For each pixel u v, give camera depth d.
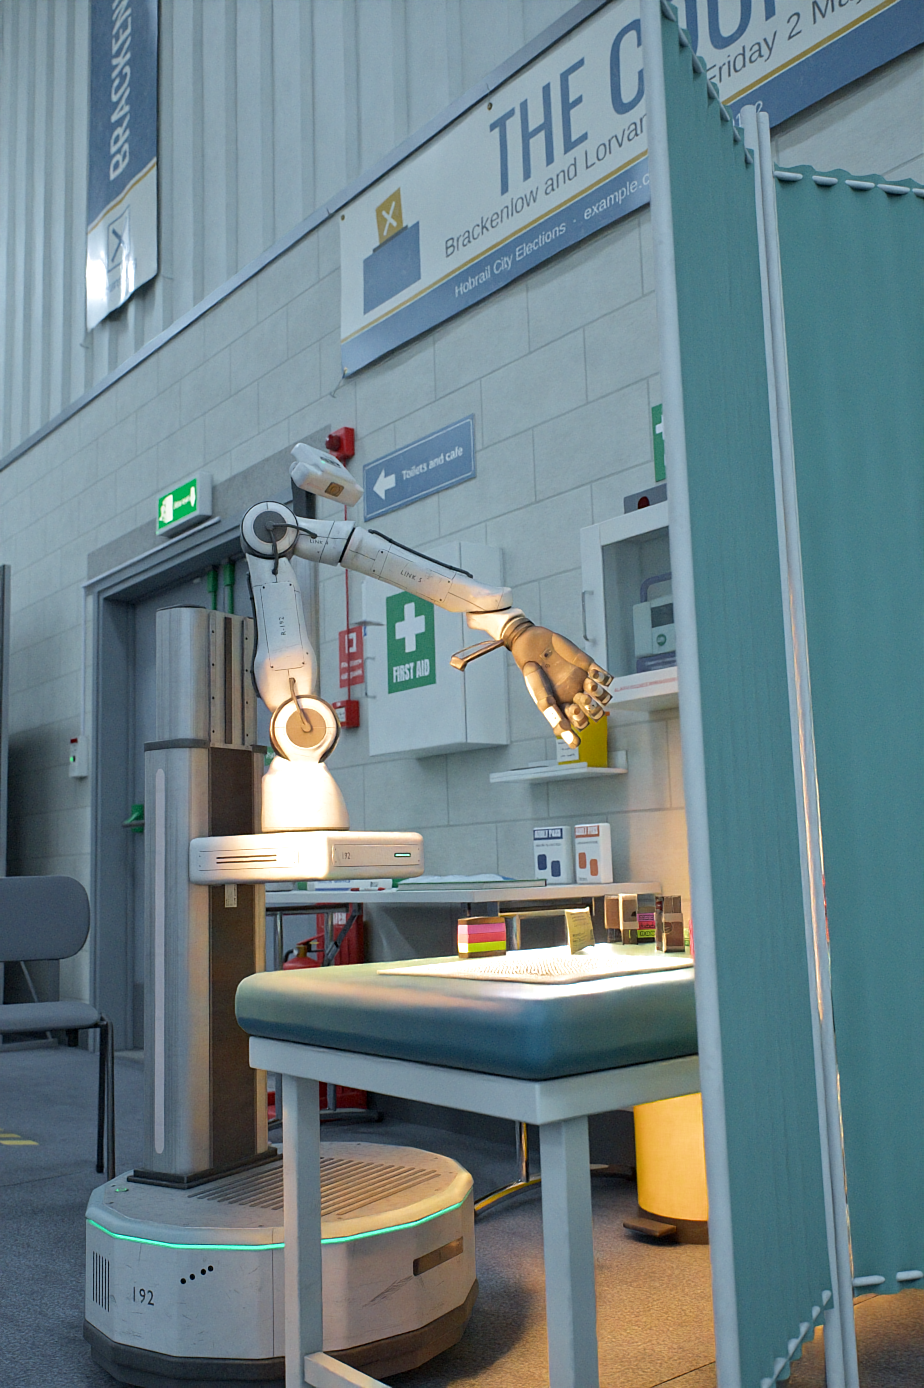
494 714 3.616
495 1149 3.486
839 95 2.886
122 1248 1.871
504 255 3.773
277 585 2.184
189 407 5.424
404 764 4.036
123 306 6.158
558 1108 1.222
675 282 1.138
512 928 2.947
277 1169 2.188
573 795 3.422
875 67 2.787
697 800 1.066
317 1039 1.489
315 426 4.598
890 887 1.427
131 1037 5.816
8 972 6.695
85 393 6.334
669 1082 1.321
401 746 3.752
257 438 4.934
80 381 6.443
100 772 5.907
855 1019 1.395
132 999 5.843
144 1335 1.831
